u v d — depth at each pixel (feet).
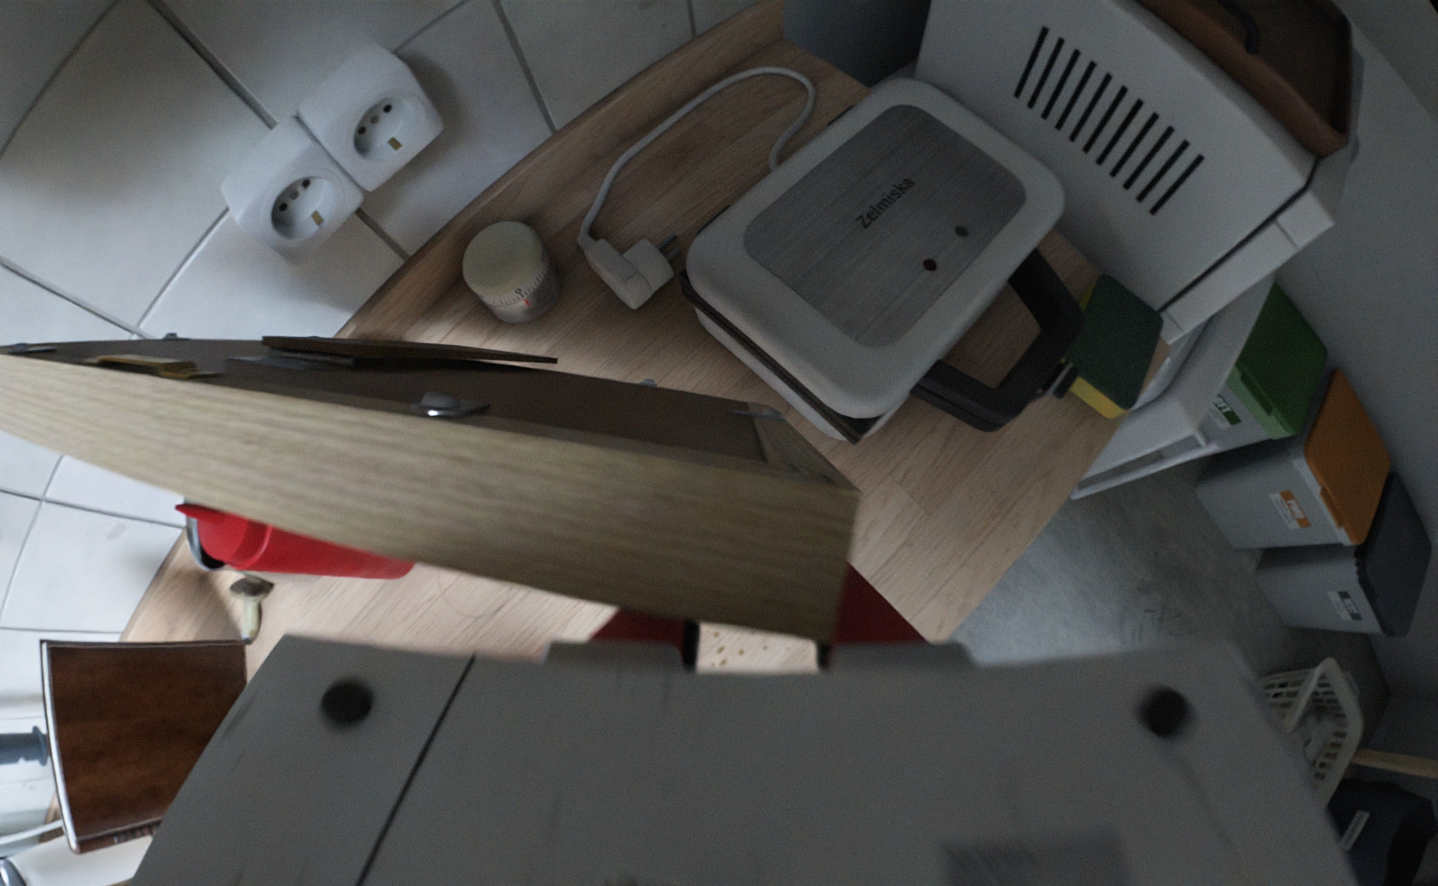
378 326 1.387
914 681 0.185
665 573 0.264
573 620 1.314
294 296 1.126
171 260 0.799
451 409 0.271
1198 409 1.451
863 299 1.075
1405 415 2.198
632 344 1.415
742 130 1.505
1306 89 0.689
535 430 0.273
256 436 0.265
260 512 0.273
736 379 1.376
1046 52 1.021
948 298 1.065
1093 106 1.035
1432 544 2.277
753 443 0.374
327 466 0.265
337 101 0.775
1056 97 1.105
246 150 0.778
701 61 1.448
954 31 1.182
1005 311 1.346
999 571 1.244
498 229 1.284
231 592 1.299
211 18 0.527
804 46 1.771
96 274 0.665
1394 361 2.115
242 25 0.584
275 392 0.267
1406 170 1.288
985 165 1.107
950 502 1.281
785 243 1.109
